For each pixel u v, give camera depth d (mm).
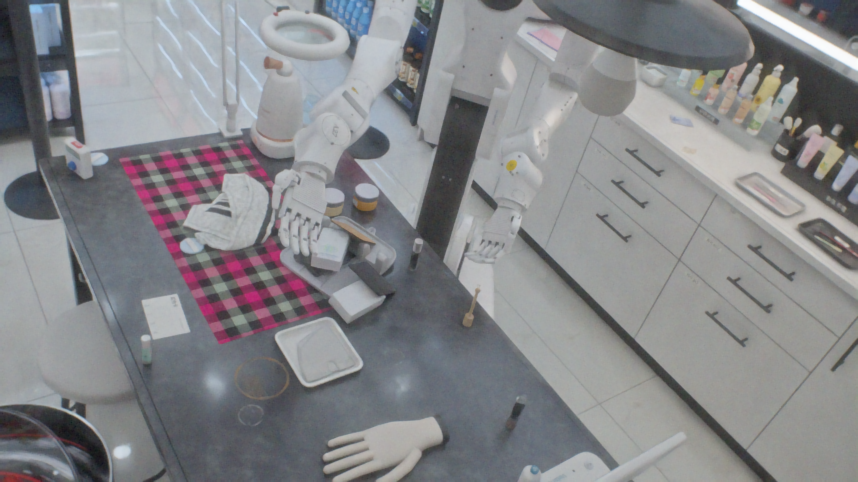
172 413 1288
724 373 2489
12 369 2258
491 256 1591
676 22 634
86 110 3369
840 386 2156
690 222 2462
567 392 2658
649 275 2663
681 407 2718
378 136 3650
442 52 3383
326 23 1520
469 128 1955
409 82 3848
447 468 1319
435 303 1639
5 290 2485
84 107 3384
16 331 2368
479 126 1952
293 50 1409
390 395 1417
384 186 3397
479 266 2506
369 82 1499
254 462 1249
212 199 1752
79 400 1586
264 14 4517
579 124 2778
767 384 2359
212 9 4422
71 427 1442
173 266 1559
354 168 1974
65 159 1754
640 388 2749
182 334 1426
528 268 3156
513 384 1504
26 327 2388
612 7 633
